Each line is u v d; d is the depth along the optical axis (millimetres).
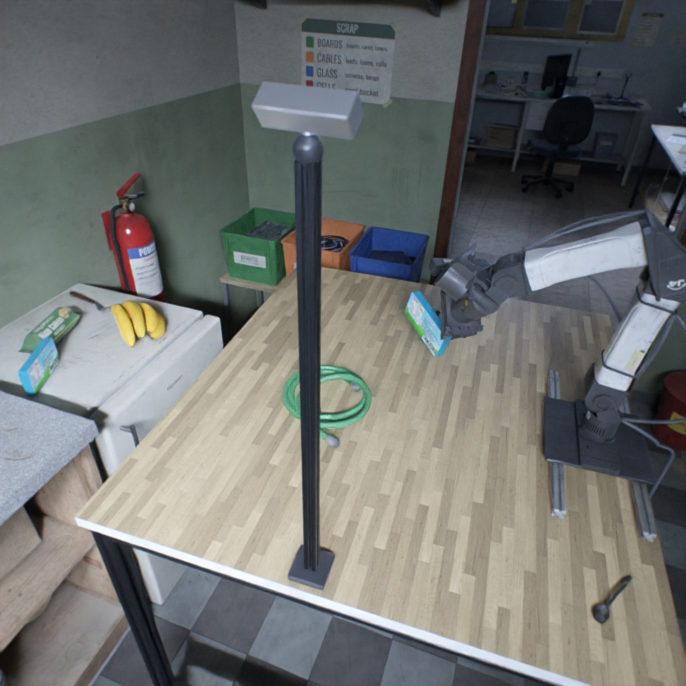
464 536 878
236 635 1613
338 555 842
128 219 1763
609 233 842
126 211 1761
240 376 1220
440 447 1048
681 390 2234
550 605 783
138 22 1771
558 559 848
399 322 1439
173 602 1693
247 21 2280
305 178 461
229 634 1615
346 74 2254
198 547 847
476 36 2006
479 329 1057
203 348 1533
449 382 1224
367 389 1149
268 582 807
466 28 2003
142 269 1835
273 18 2237
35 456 1019
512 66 5905
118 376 1327
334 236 2608
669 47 5366
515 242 4238
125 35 1730
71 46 1546
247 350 1308
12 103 1413
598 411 968
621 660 721
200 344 1512
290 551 845
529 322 1459
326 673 1531
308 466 678
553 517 916
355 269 2300
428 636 750
